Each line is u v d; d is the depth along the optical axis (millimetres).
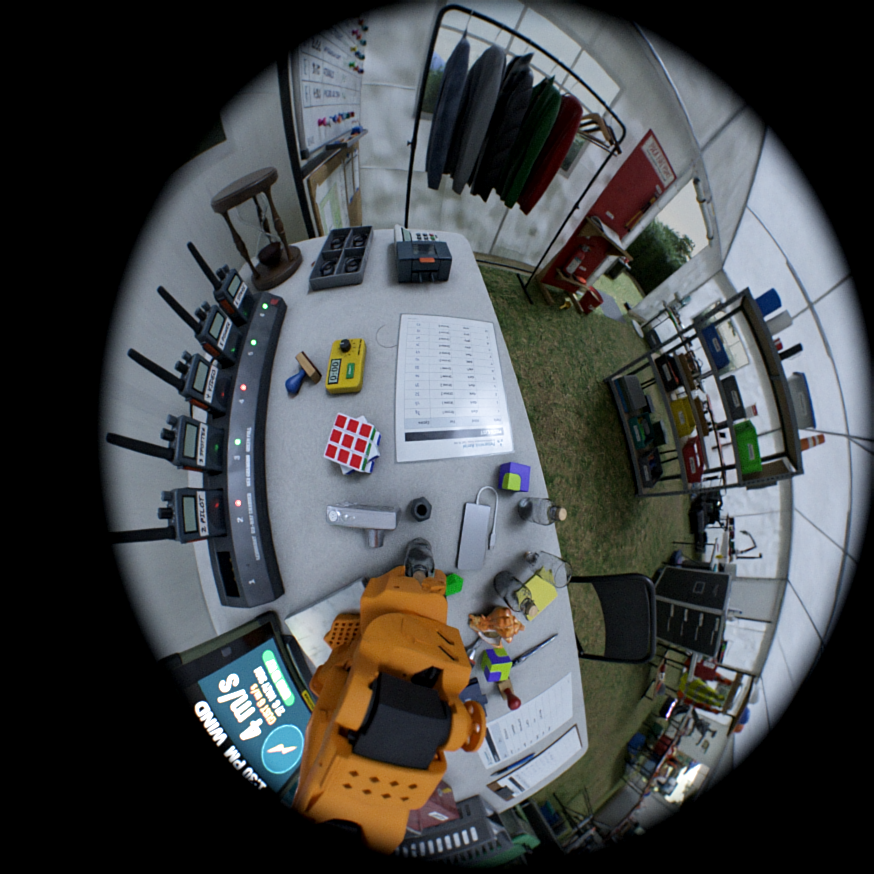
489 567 279
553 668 255
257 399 172
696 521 2058
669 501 1899
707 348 789
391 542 238
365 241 330
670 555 1700
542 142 398
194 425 69
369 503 241
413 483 272
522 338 1464
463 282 411
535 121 328
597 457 1464
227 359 125
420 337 333
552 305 1781
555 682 245
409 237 345
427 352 331
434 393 318
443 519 275
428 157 542
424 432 296
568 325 1788
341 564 200
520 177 580
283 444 202
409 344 321
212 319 81
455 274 410
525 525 319
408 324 330
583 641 1008
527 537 315
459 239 461
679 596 988
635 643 355
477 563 267
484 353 375
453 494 290
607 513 1373
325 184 245
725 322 1677
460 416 325
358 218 684
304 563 176
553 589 298
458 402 330
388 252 357
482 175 616
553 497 1211
